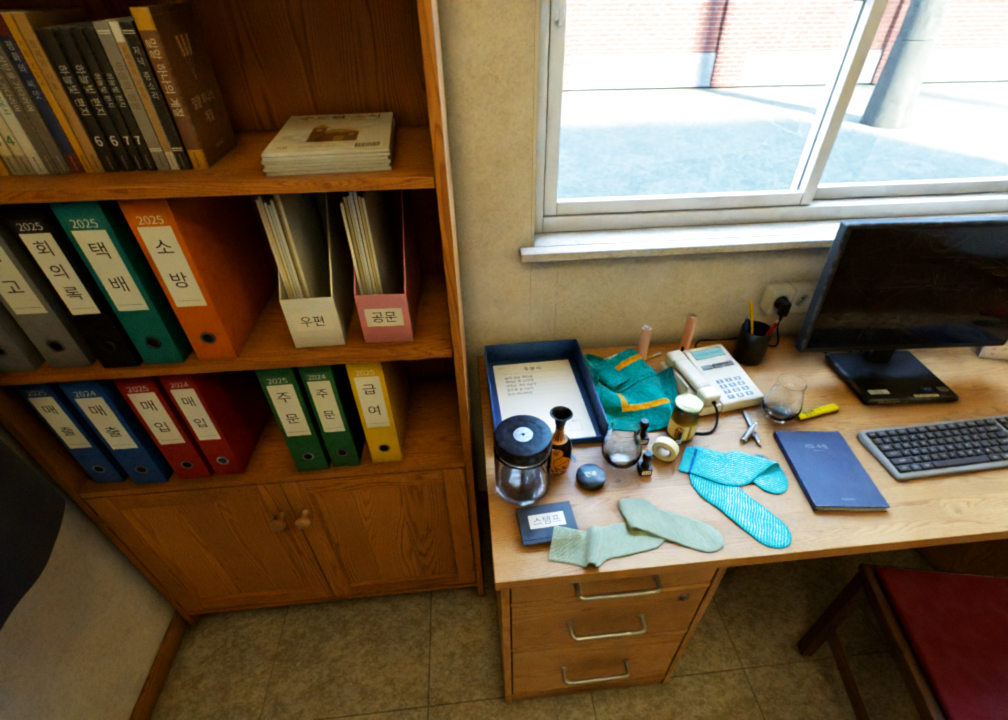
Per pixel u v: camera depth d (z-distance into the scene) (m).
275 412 1.039
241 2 0.861
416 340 0.998
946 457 1.085
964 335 1.246
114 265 0.810
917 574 1.167
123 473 1.136
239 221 1.003
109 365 0.925
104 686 1.202
